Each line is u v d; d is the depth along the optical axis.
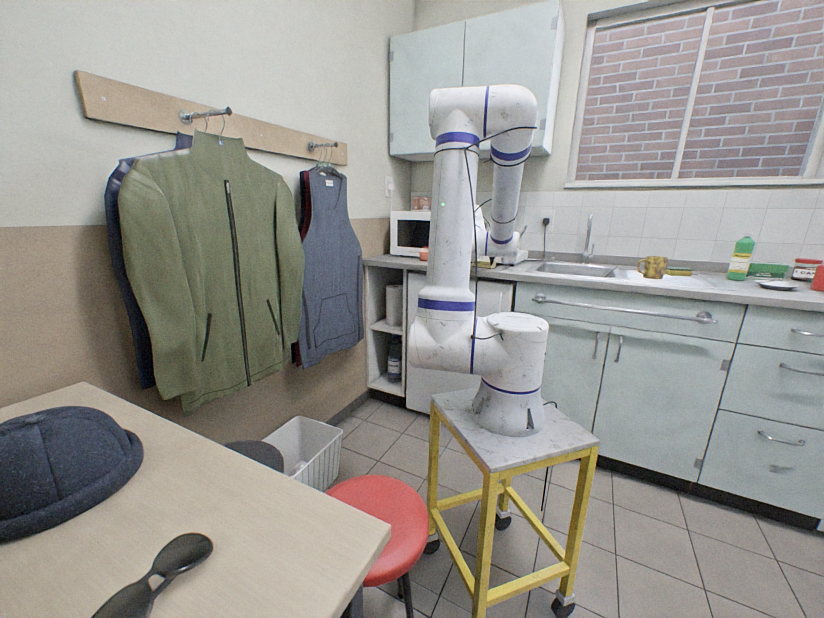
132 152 0.961
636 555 1.270
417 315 0.965
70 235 0.873
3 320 0.794
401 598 1.113
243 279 1.128
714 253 1.725
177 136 0.975
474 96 0.872
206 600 0.409
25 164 0.791
